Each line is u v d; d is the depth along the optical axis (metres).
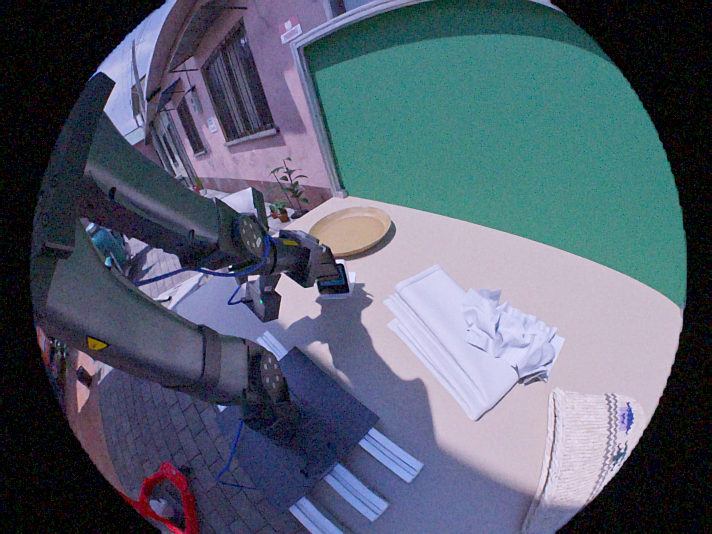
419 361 0.366
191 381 0.142
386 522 0.196
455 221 0.639
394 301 0.405
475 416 0.259
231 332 0.497
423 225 0.655
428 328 0.352
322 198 2.127
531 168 0.422
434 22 0.339
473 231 0.589
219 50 1.708
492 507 0.177
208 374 0.153
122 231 0.135
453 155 0.538
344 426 0.279
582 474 0.134
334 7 0.818
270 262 0.344
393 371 0.363
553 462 0.170
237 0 1.069
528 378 0.283
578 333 0.313
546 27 0.196
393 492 0.227
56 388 0.960
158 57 2.103
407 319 0.381
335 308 0.492
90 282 0.075
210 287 0.651
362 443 0.262
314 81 0.656
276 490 0.220
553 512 0.115
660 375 0.154
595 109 0.244
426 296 0.379
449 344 0.321
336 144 0.785
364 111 0.624
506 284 0.438
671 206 0.171
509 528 0.141
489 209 0.557
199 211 0.191
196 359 0.148
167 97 3.164
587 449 0.158
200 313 0.569
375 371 0.370
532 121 0.360
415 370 0.356
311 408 0.306
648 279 0.297
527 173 0.435
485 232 0.576
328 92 0.655
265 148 2.259
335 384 0.328
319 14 0.944
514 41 0.270
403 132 0.590
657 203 0.215
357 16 0.397
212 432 0.988
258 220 0.302
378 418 0.280
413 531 0.180
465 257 0.523
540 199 0.445
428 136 0.550
